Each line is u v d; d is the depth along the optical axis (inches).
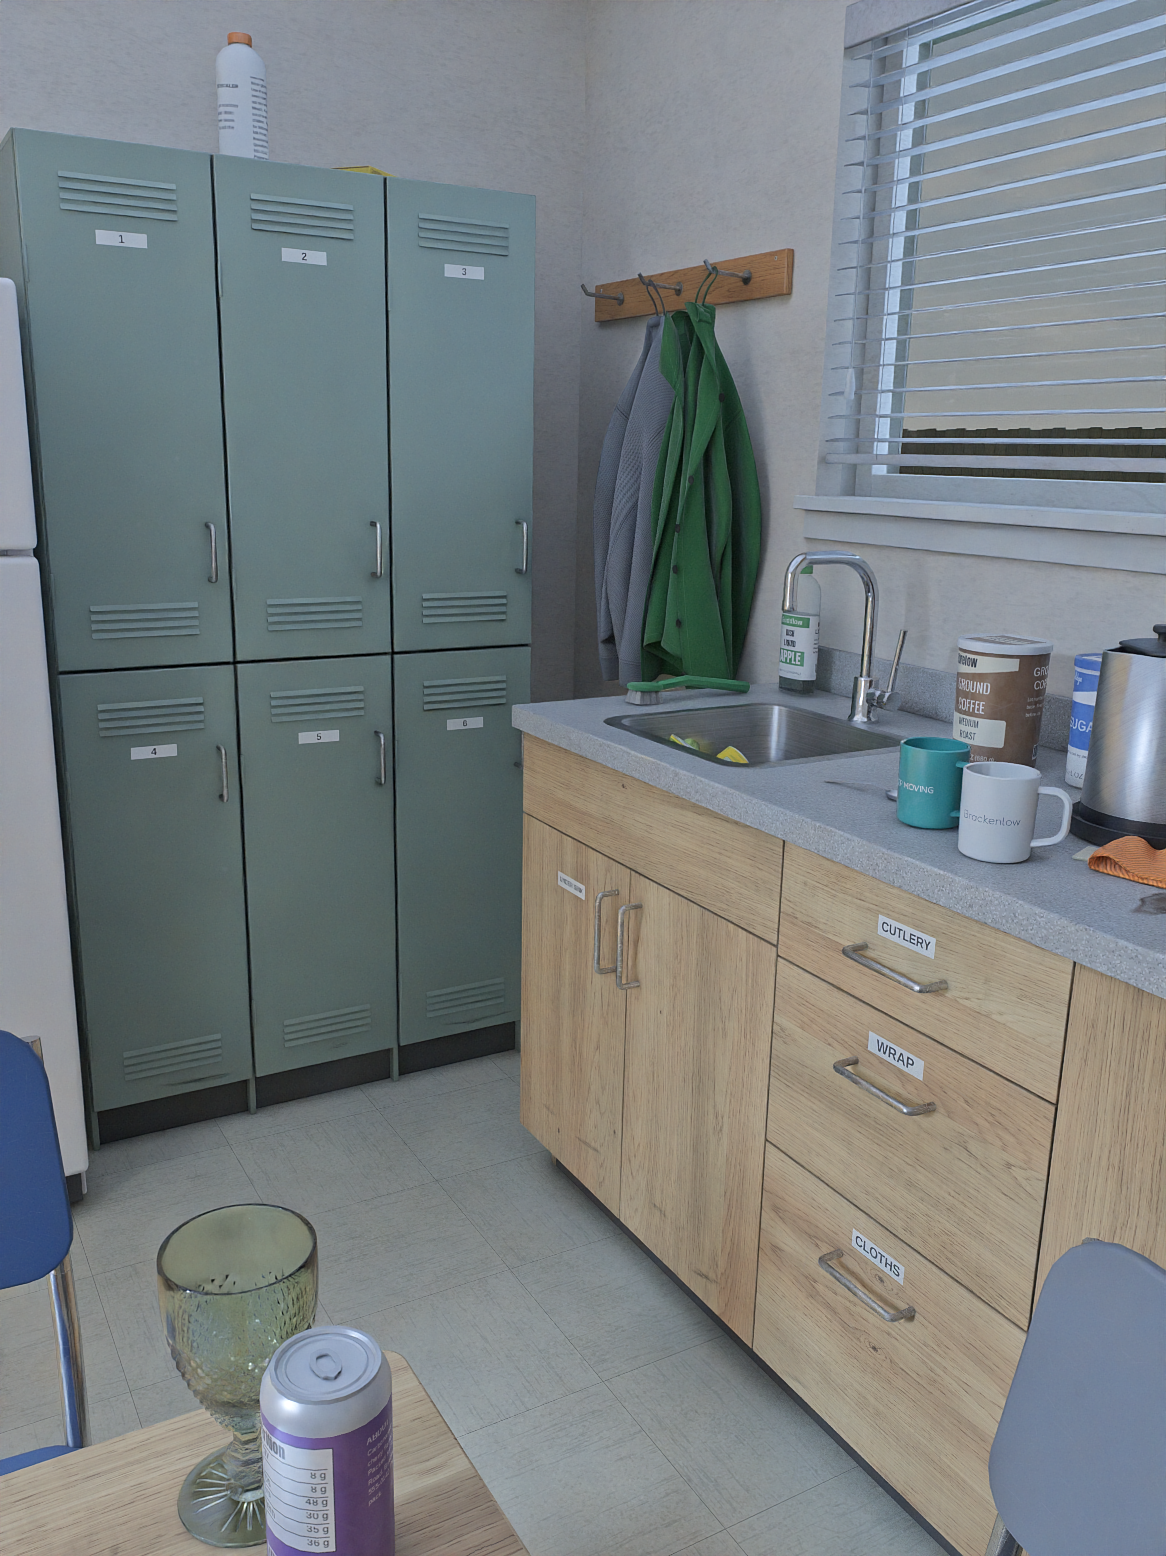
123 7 96.51
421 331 94.95
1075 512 73.84
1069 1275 32.82
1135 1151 47.75
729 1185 71.68
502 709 105.45
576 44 114.52
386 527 97.02
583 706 87.01
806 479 95.35
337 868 101.36
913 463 86.41
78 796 90.29
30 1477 29.31
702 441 96.02
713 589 98.94
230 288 87.68
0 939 81.42
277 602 94.08
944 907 54.96
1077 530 74.55
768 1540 63.83
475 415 98.52
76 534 86.37
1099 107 73.57
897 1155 59.25
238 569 92.24
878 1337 61.83
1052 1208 51.52
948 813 59.34
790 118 92.69
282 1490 25.03
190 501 89.54
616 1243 87.60
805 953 63.57
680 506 98.15
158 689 91.36
